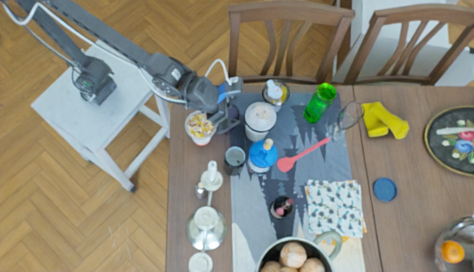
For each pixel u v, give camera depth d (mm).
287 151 1263
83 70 1196
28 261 1761
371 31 1322
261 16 1265
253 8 1221
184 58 2218
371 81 1588
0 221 1816
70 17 902
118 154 1979
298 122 1304
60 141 1979
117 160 1967
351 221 1191
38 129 1992
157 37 2255
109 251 1805
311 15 1270
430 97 1385
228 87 954
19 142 1959
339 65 2073
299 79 1542
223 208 1178
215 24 2322
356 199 1218
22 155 1936
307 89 1355
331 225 1181
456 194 1258
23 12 2241
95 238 1821
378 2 1775
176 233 1140
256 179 1219
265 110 1136
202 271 956
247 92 1331
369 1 1773
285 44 1389
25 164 1921
